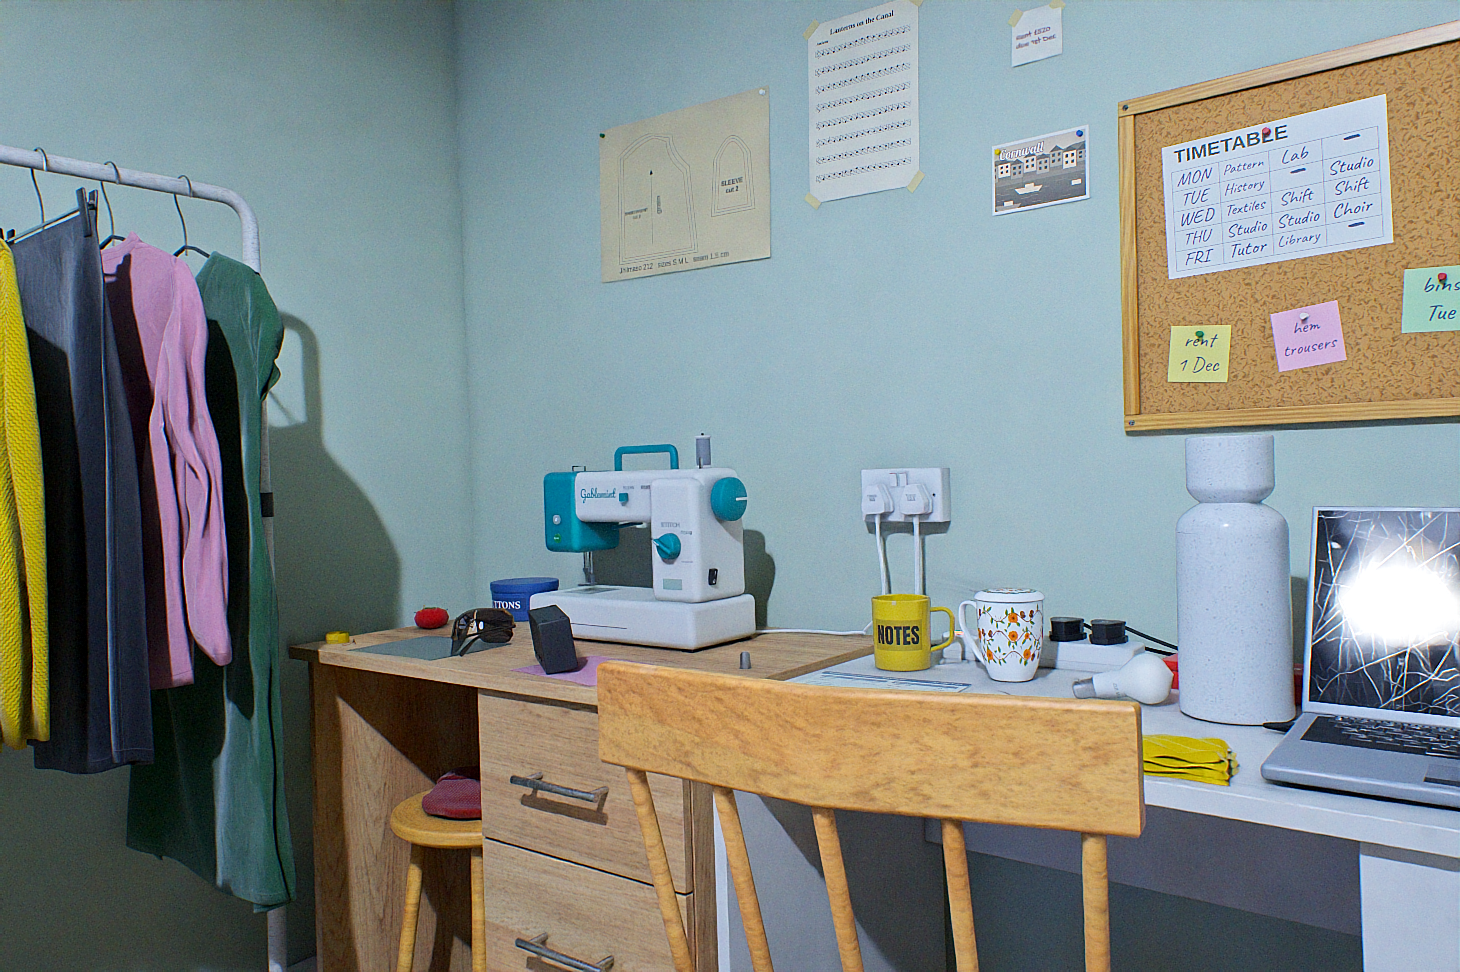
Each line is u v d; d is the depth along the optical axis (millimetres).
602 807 1463
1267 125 1429
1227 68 1465
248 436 1606
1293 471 1431
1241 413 1452
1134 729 652
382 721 2025
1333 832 883
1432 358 1327
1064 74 1600
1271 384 1435
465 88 2438
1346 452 1393
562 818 1513
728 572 1763
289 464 2133
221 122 2042
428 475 2385
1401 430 1357
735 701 767
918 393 1764
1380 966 881
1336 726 1062
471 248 2446
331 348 2208
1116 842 1515
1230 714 1153
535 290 2320
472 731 2186
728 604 1756
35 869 1789
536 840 1548
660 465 2116
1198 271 1485
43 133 1813
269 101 2116
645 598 1798
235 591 1673
